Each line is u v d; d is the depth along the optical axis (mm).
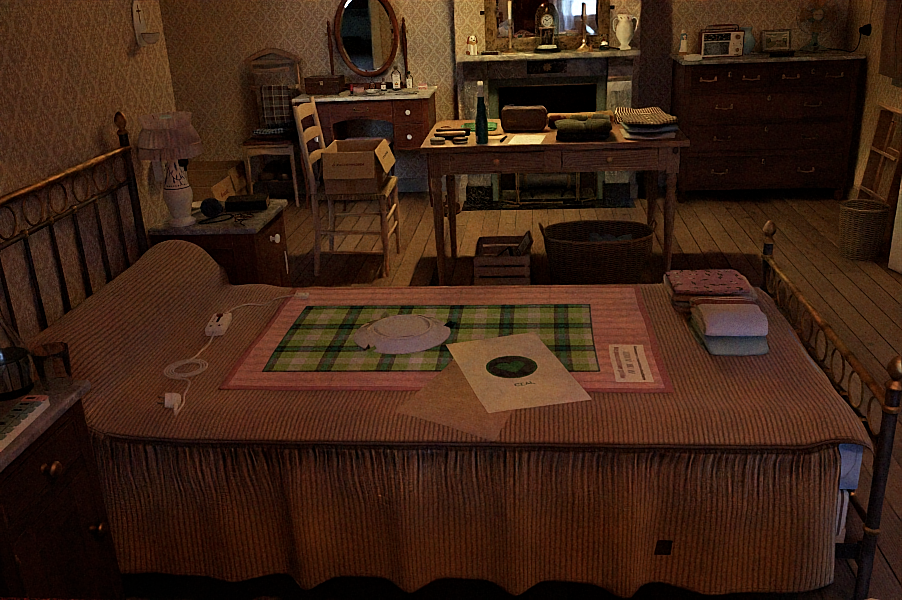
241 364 2197
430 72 5945
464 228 5284
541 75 5481
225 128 6225
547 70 5455
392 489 1866
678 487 1815
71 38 2437
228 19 5940
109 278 2571
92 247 2543
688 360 2117
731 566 1874
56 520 1673
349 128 6141
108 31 2648
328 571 1984
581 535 1903
